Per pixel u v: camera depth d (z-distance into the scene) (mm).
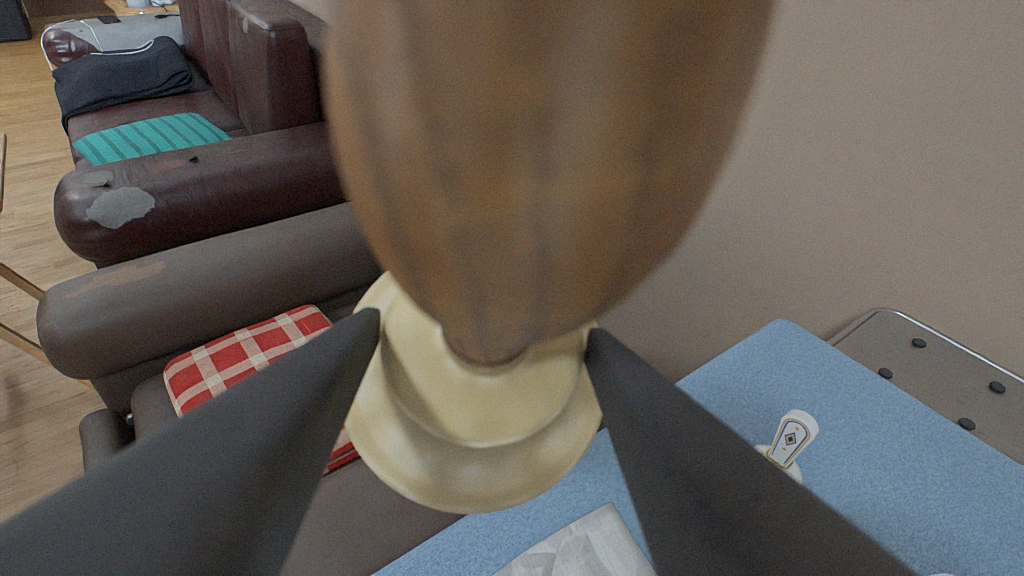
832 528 56
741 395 491
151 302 983
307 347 88
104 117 2006
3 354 1633
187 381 916
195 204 1308
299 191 1446
